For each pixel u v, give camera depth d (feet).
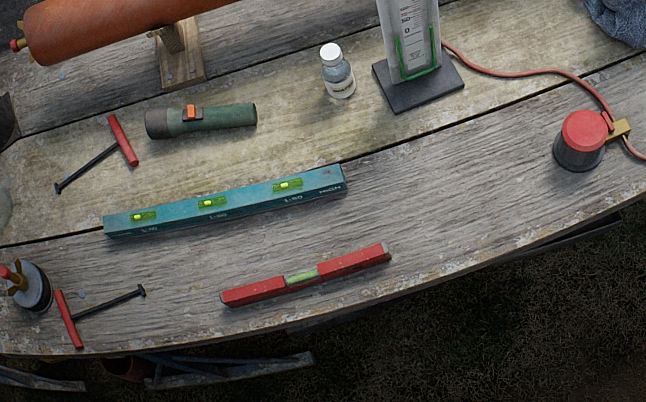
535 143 3.055
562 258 4.682
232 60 3.489
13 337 2.329
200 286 2.654
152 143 3.169
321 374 4.174
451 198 2.907
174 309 2.569
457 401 3.955
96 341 2.411
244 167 3.066
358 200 2.929
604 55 3.343
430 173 2.998
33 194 2.952
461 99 3.245
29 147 3.153
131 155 3.062
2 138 3.115
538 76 3.296
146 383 3.937
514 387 4.017
